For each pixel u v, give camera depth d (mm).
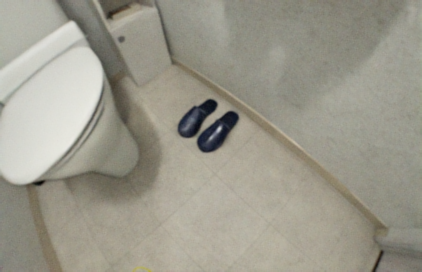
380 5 156
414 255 284
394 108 240
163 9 626
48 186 605
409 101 205
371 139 332
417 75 170
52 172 225
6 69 290
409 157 255
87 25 569
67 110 239
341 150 448
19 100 274
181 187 614
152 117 776
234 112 749
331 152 491
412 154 245
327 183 589
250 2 347
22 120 237
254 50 469
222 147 689
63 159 231
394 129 262
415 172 254
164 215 563
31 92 283
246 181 617
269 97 573
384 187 362
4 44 276
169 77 911
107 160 438
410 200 295
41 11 307
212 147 650
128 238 516
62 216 539
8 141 213
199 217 558
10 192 438
